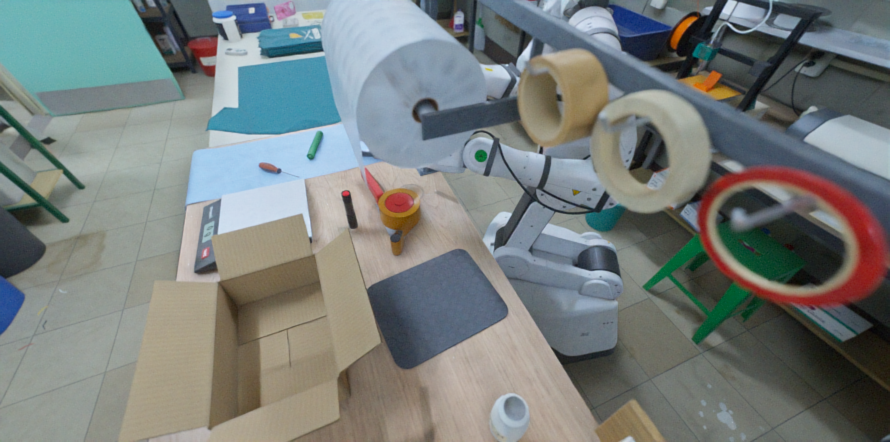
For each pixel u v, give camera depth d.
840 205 0.213
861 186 0.215
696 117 0.275
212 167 1.071
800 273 1.716
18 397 1.431
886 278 0.984
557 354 1.437
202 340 0.584
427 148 0.611
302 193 0.950
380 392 0.639
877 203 0.211
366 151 1.115
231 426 0.503
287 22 2.134
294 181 0.984
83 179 2.322
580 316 1.320
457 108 0.477
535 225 1.238
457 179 2.413
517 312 0.758
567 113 0.347
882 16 1.316
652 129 1.491
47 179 2.077
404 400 0.630
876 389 1.531
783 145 0.242
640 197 0.322
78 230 2.021
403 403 0.627
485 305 0.765
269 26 2.087
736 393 1.488
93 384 1.459
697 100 0.285
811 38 1.335
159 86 2.939
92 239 1.977
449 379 0.658
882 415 1.464
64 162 2.437
